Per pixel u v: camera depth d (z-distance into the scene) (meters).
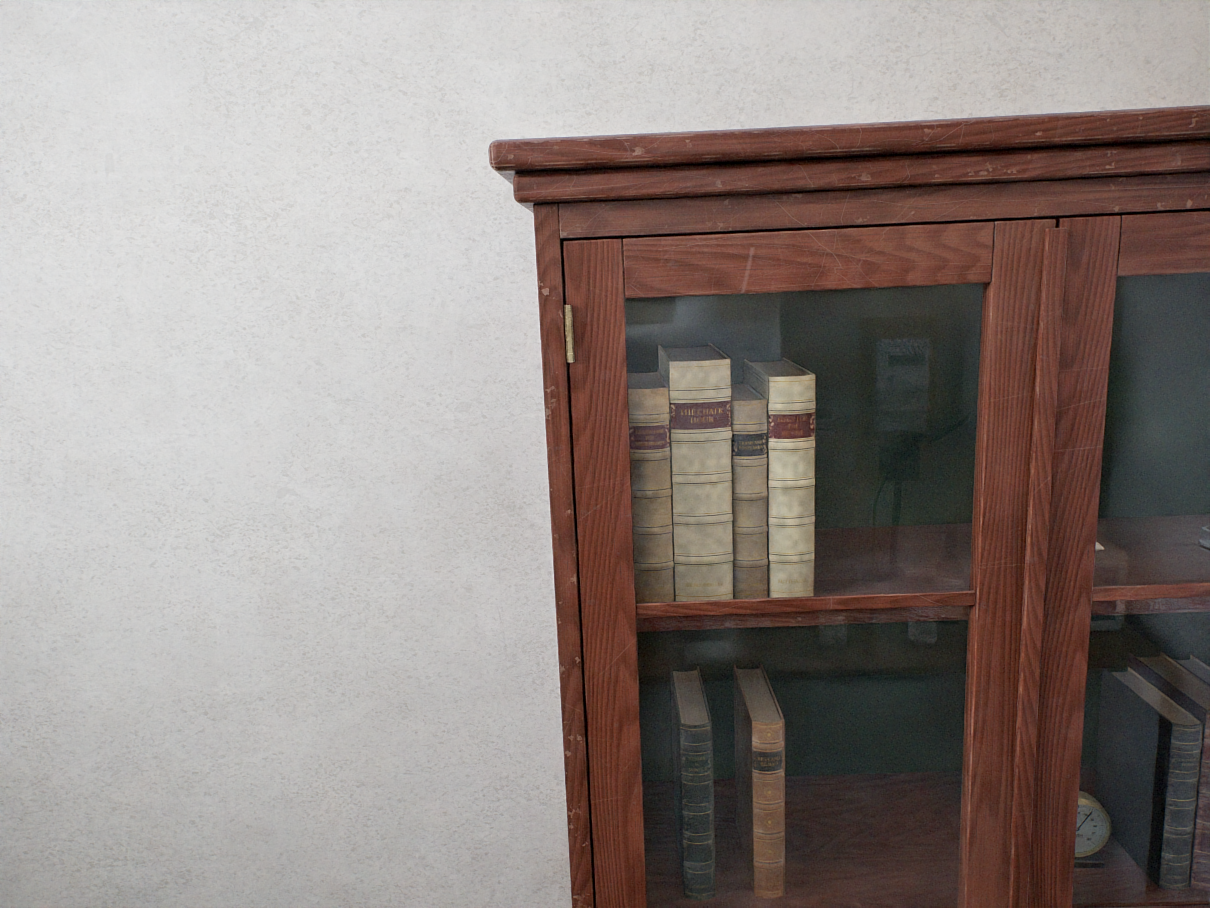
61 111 1.034
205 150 1.043
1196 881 0.946
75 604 1.157
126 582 1.151
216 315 1.082
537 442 1.114
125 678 1.179
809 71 1.025
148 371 1.096
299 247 1.065
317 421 1.108
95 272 1.071
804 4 1.011
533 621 1.163
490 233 1.062
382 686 1.182
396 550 1.143
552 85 1.028
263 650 1.171
